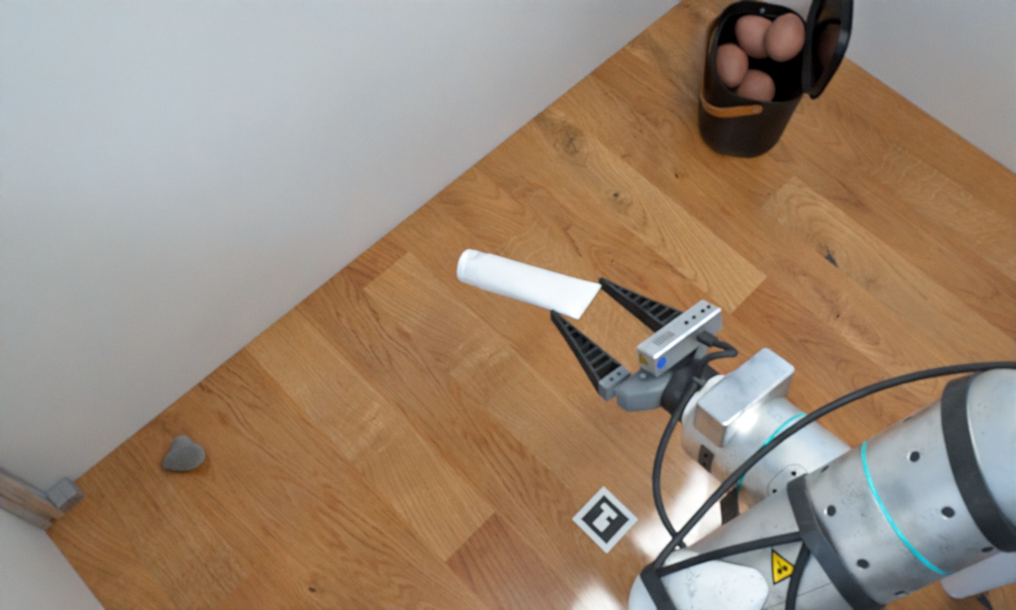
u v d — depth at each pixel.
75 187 0.813
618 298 0.948
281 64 0.910
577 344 0.894
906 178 1.413
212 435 1.170
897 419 1.223
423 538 1.121
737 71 1.390
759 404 0.775
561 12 1.275
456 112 1.240
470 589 1.095
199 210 0.966
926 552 0.578
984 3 1.283
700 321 0.819
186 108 0.852
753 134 1.352
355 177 1.157
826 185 1.400
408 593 1.090
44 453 1.048
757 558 0.649
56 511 1.094
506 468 1.167
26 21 0.670
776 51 1.326
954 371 0.671
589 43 1.409
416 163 1.251
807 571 0.622
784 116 1.318
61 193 0.806
